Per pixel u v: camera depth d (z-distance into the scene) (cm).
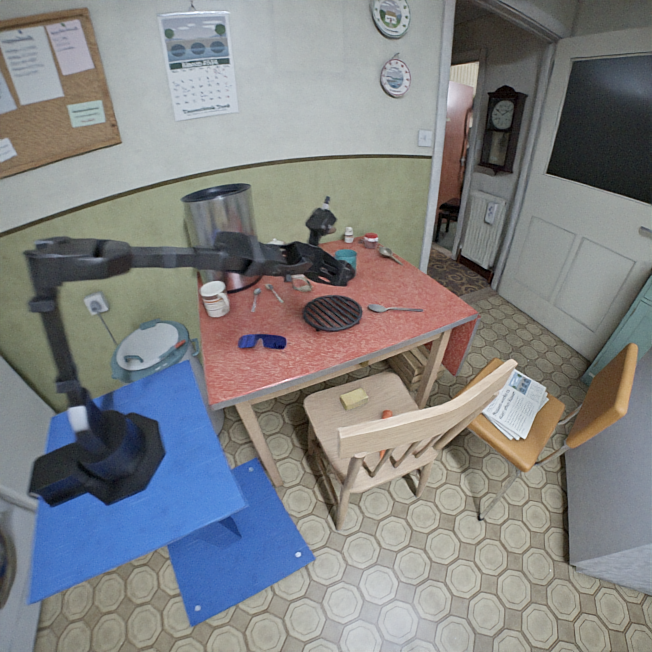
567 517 85.8
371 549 89.5
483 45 156.1
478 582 74.3
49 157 64.9
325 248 125.8
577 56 100.1
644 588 55.3
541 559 75.7
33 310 25.0
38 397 99.9
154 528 36.3
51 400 115.6
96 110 64.5
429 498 104.1
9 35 41.8
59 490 36.9
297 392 155.3
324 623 68.9
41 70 50.5
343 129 104.6
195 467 46.2
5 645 44.0
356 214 132.6
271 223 118.8
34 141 60.3
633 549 48.0
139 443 45.6
